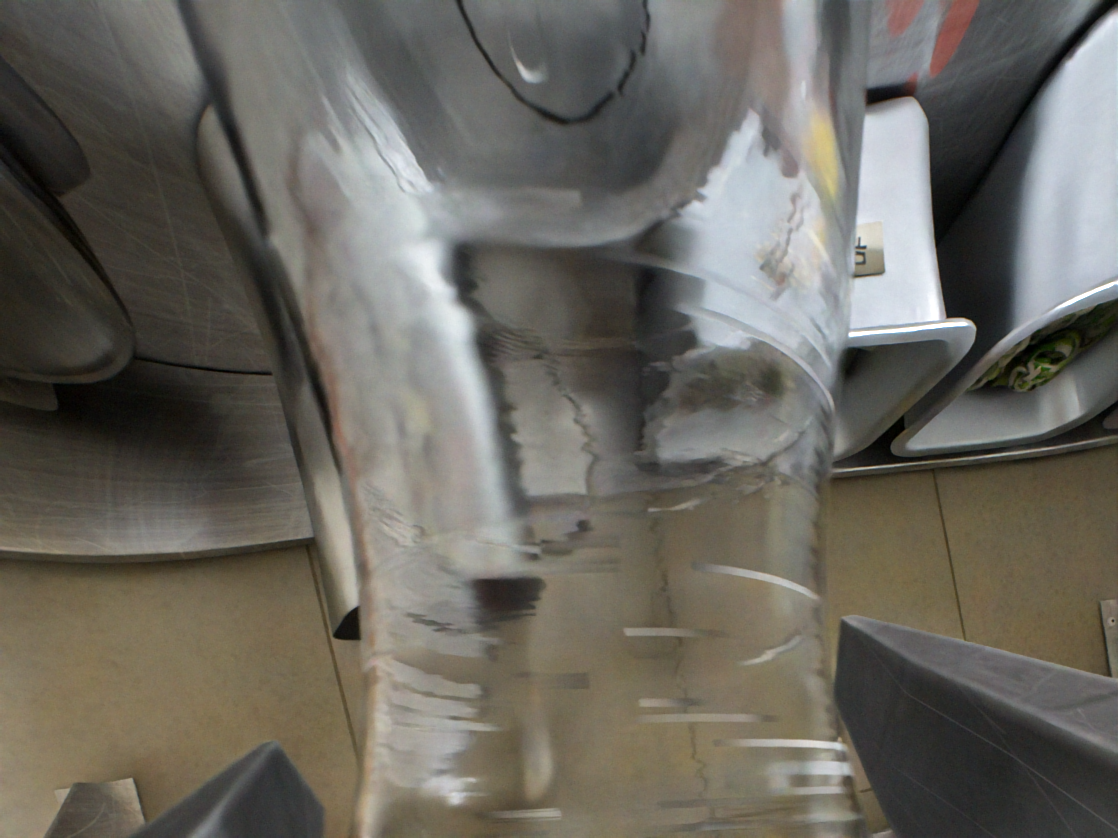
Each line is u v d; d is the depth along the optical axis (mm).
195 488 446
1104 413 606
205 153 343
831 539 579
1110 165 405
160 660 467
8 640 451
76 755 459
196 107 339
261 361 444
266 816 62
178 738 472
